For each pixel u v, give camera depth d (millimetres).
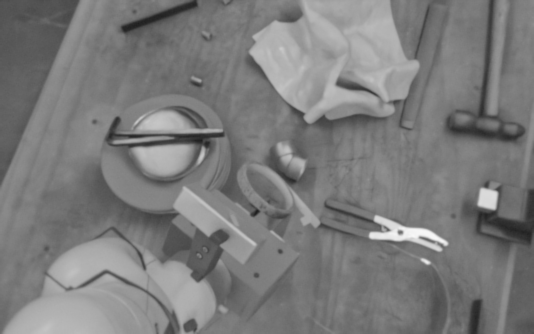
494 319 758
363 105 786
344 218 796
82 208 801
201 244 526
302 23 877
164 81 856
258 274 592
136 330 354
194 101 792
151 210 725
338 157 822
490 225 779
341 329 754
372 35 873
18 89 1721
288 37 856
